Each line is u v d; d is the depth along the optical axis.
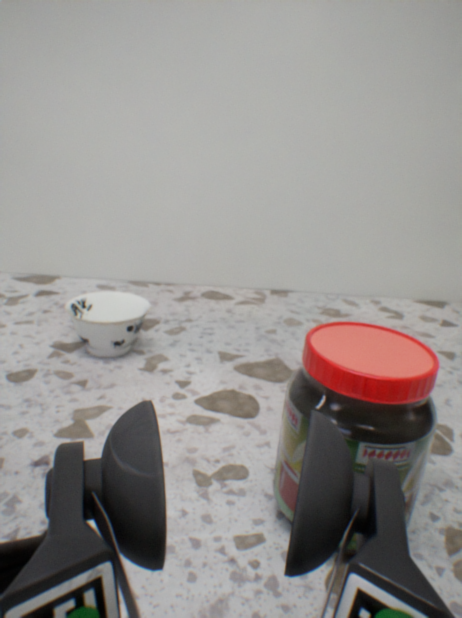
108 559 0.086
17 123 0.716
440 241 0.816
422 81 0.721
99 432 0.422
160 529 0.099
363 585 0.087
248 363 0.569
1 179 0.745
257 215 0.784
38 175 0.745
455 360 0.626
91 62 0.691
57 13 0.666
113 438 0.111
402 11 0.685
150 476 0.101
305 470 0.104
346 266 0.825
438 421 0.486
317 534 0.102
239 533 0.331
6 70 0.689
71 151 0.734
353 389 0.277
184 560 0.307
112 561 0.086
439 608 0.080
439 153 0.761
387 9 0.684
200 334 0.635
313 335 0.324
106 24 0.674
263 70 0.705
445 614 0.080
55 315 0.653
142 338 0.608
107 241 0.789
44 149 0.731
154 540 0.100
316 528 0.102
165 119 0.724
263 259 0.813
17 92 0.701
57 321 0.635
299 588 0.295
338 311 0.762
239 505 0.355
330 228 0.798
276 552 0.319
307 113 0.730
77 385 0.491
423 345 0.319
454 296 0.855
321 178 0.767
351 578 0.088
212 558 0.310
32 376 0.500
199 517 0.341
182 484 0.371
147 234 0.788
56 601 0.081
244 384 0.522
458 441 0.456
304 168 0.760
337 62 0.706
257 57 0.698
